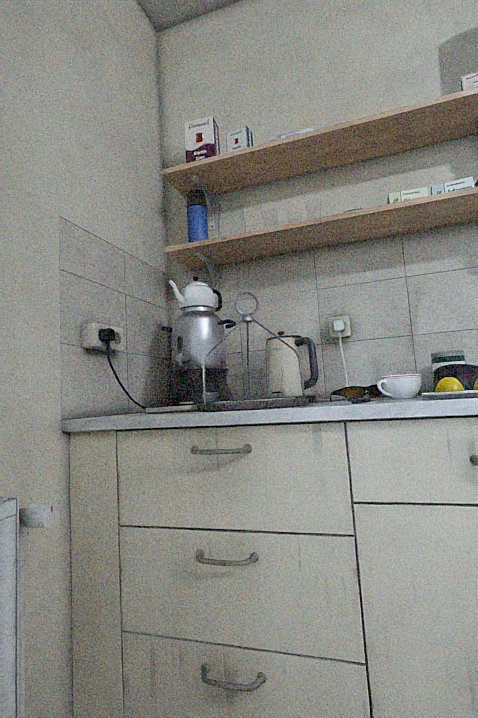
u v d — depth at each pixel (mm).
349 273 1438
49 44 1134
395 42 1459
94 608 994
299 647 834
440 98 1182
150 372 1477
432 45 1417
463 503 765
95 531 1012
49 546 969
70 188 1160
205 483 930
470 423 772
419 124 1274
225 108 1655
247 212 1583
